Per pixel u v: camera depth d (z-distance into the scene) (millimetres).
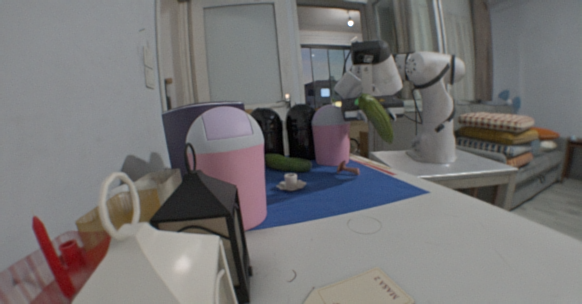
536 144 1292
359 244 235
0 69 162
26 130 219
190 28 1572
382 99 441
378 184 420
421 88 606
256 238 274
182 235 95
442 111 582
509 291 113
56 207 270
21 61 198
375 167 548
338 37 3820
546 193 1318
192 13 1508
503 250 160
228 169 263
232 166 264
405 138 1715
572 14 1028
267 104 1756
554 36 1346
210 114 271
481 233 200
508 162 1050
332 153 593
